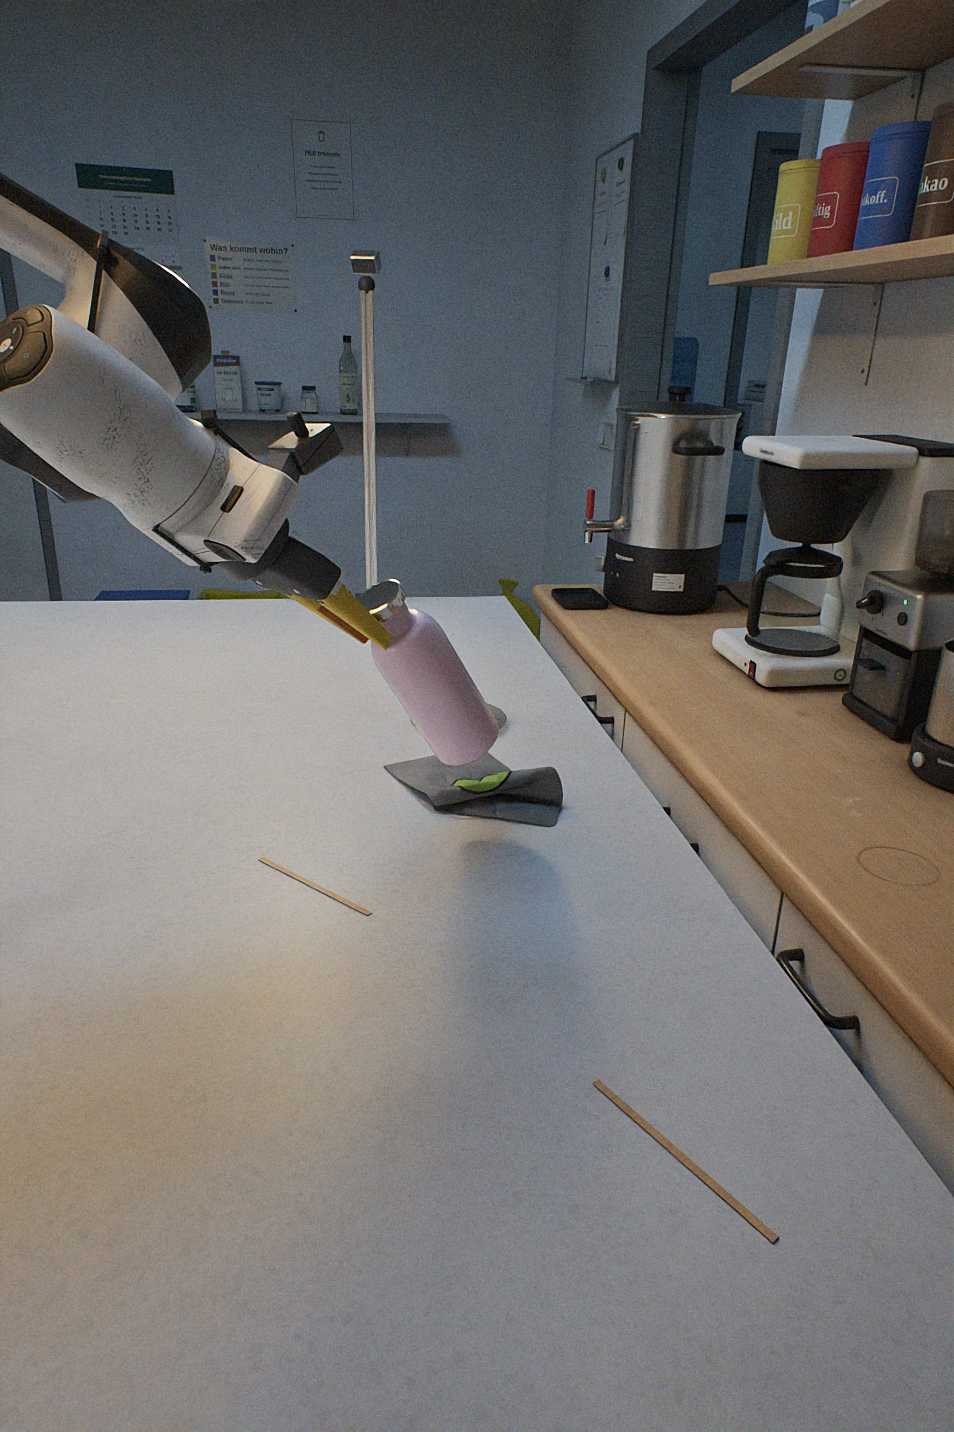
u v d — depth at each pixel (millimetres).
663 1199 539
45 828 915
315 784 1019
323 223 3314
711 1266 502
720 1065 639
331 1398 437
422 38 3172
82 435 602
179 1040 647
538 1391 442
